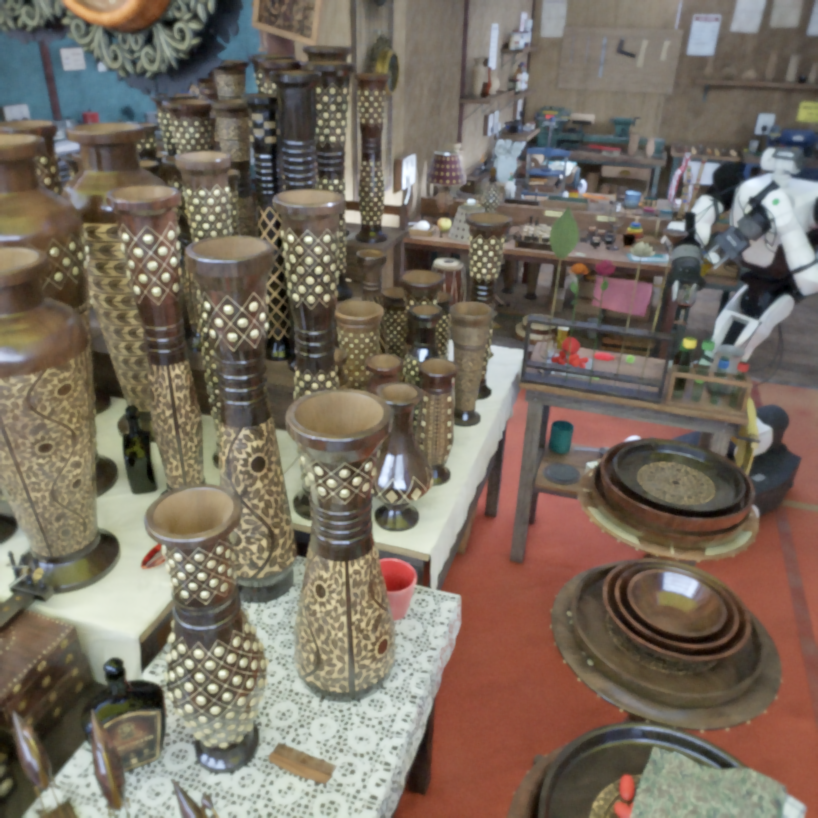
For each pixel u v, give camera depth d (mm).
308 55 2156
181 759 1244
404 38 3520
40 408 1275
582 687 2162
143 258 1421
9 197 1427
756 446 2144
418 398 1537
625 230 3869
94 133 1624
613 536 1877
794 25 5846
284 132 1776
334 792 1196
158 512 1030
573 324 2174
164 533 978
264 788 1199
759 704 1418
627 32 6223
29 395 1251
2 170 1406
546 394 2310
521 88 5859
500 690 2146
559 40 6429
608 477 2000
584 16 6286
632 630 1538
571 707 2098
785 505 3006
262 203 1938
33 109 5479
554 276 4593
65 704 1392
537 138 6551
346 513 1197
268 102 1802
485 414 2184
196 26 1466
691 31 6085
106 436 2023
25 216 1417
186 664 1088
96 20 1499
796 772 1930
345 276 2242
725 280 3986
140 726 1182
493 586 2539
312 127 1779
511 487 3081
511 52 5887
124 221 1390
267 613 1550
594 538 2788
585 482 2090
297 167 1808
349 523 1209
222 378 1353
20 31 2022
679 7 6039
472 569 2616
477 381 2068
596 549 2730
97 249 1716
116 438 2014
